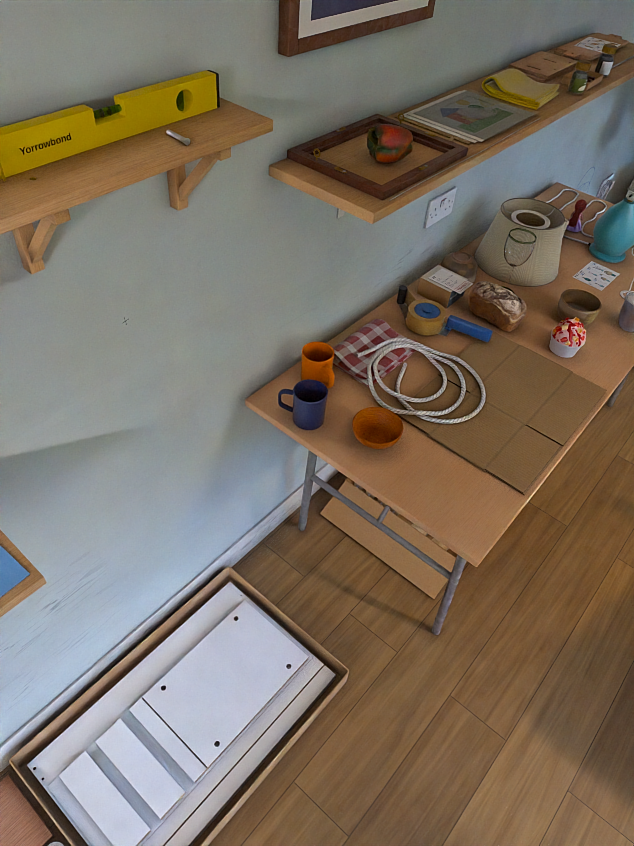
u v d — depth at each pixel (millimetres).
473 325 1745
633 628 1988
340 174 1166
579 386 1653
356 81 1279
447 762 1679
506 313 1761
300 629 1840
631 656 1921
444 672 1852
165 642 1820
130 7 836
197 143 869
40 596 1357
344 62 1221
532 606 2020
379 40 1267
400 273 1906
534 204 2030
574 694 1829
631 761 1708
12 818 1508
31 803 1549
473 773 1664
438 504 1362
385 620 1955
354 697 1785
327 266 1564
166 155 837
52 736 1653
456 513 1348
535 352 1742
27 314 964
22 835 1485
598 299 1832
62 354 1058
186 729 1639
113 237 1014
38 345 1010
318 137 1273
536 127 1463
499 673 1860
